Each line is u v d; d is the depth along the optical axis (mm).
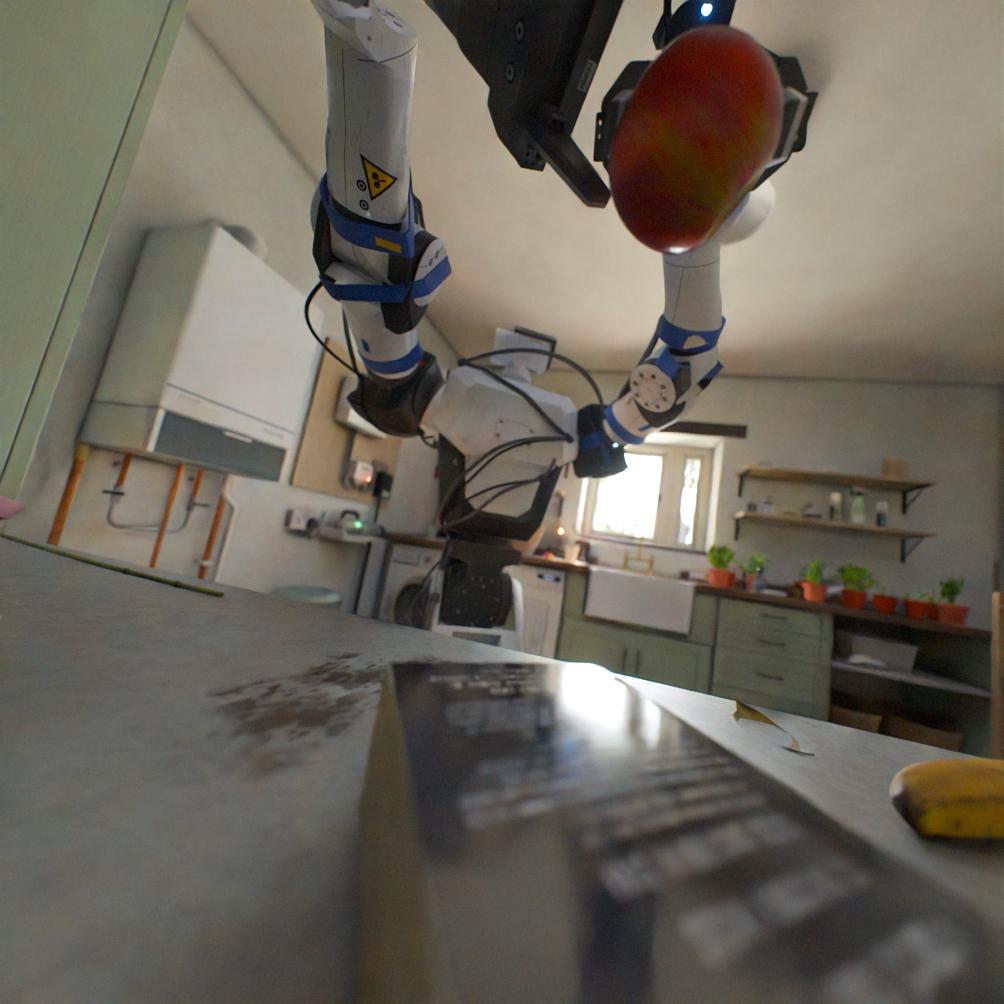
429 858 58
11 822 101
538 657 331
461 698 117
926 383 2454
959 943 60
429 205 1711
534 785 80
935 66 1026
